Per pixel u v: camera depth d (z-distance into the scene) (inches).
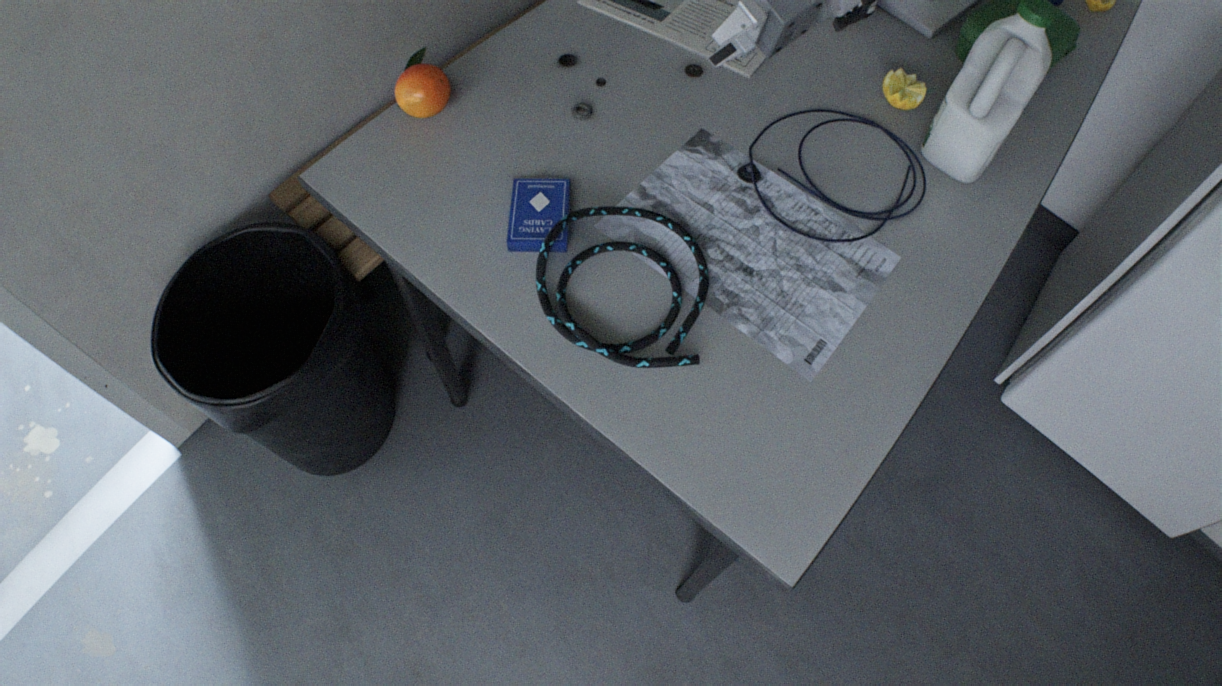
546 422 58.23
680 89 35.61
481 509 54.84
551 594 51.94
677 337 28.54
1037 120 35.78
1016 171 33.84
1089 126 55.85
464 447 57.14
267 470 55.78
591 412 27.49
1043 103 36.50
